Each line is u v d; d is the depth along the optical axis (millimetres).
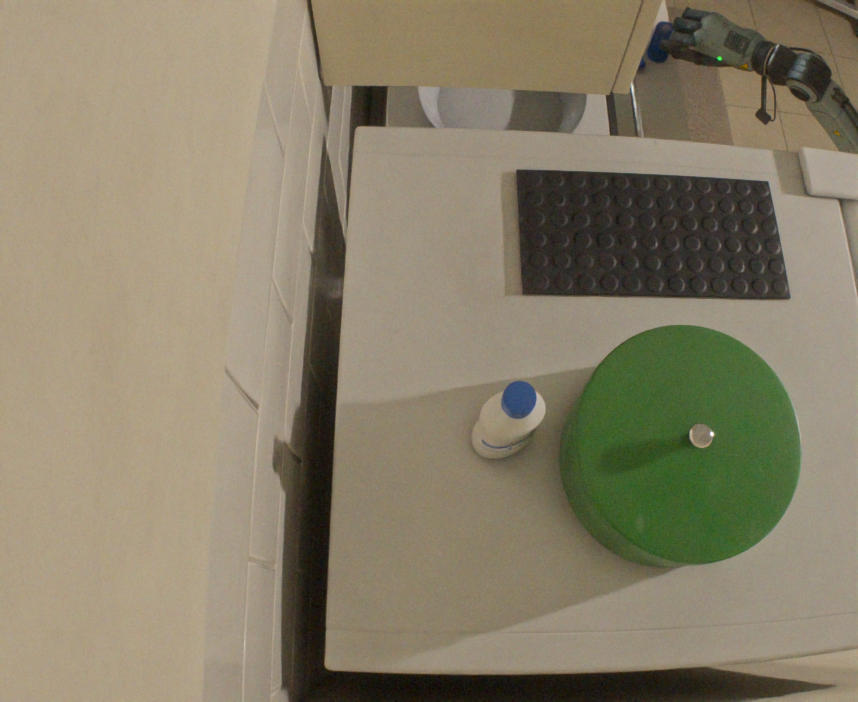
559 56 709
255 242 501
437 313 727
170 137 320
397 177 774
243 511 482
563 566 653
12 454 194
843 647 625
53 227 216
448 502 670
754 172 785
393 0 643
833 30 2671
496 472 679
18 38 181
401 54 715
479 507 669
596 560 655
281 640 613
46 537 213
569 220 755
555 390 704
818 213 770
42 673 202
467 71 737
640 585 648
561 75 737
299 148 657
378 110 1356
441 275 739
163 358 325
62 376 227
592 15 651
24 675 190
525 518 666
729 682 812
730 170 785
